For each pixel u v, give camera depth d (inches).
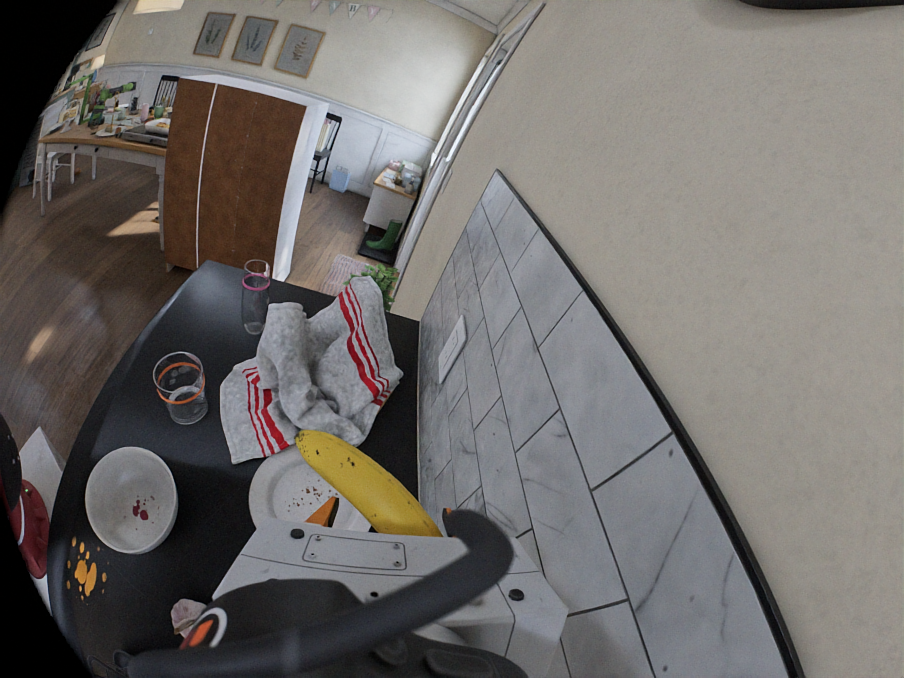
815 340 4.63
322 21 79.50
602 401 8.81
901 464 2.81
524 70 30.89
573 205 13.40
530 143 20.69
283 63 86.74
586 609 7.01
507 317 15.58
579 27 19.57
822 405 4.30
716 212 7.09
